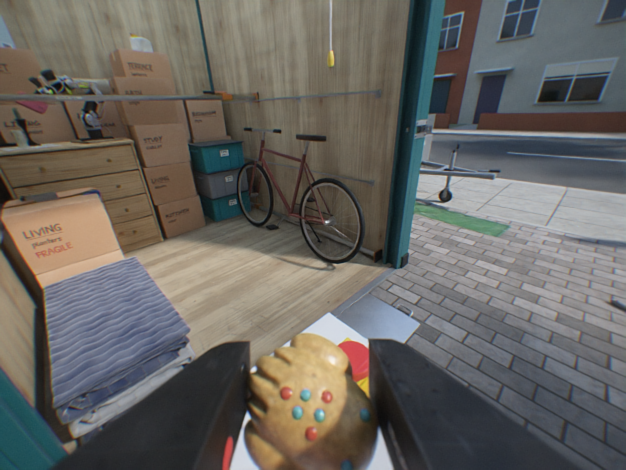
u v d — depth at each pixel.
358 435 0.085
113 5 2.460
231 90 2.974
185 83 3.032
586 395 1.123
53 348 1.036
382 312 1.573
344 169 2.144
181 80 2.996
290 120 2.426
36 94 1.710
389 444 0.085
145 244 2.437
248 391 0.109
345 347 0.280
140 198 2.288
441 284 1.819
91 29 2.408
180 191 2.526
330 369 0.101
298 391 0.092
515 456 0.060
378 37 1.622
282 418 0.089
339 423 0.087
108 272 1.508
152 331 1.091
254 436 0.094
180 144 2.416
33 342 1.306
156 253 2.307
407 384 0.084
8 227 1.314
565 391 1.139
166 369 1.108
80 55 2.406
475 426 0.068
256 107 2.738
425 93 1.505
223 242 2.453
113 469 0.058
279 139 2.630
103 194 2.104
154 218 2.417
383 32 1.592
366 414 0.088
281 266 2.049
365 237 2.212
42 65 2.273
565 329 1.437
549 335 1.404
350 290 1.756
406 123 1.607
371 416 0.089
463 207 3.104
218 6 2.665
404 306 1.597
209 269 2.046
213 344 1.393
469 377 1.206
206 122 2.913
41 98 1.684
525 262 2.028
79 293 1.339
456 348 1.346
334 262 2.002
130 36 2.599
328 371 0.100
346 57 1.819
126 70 2.327
